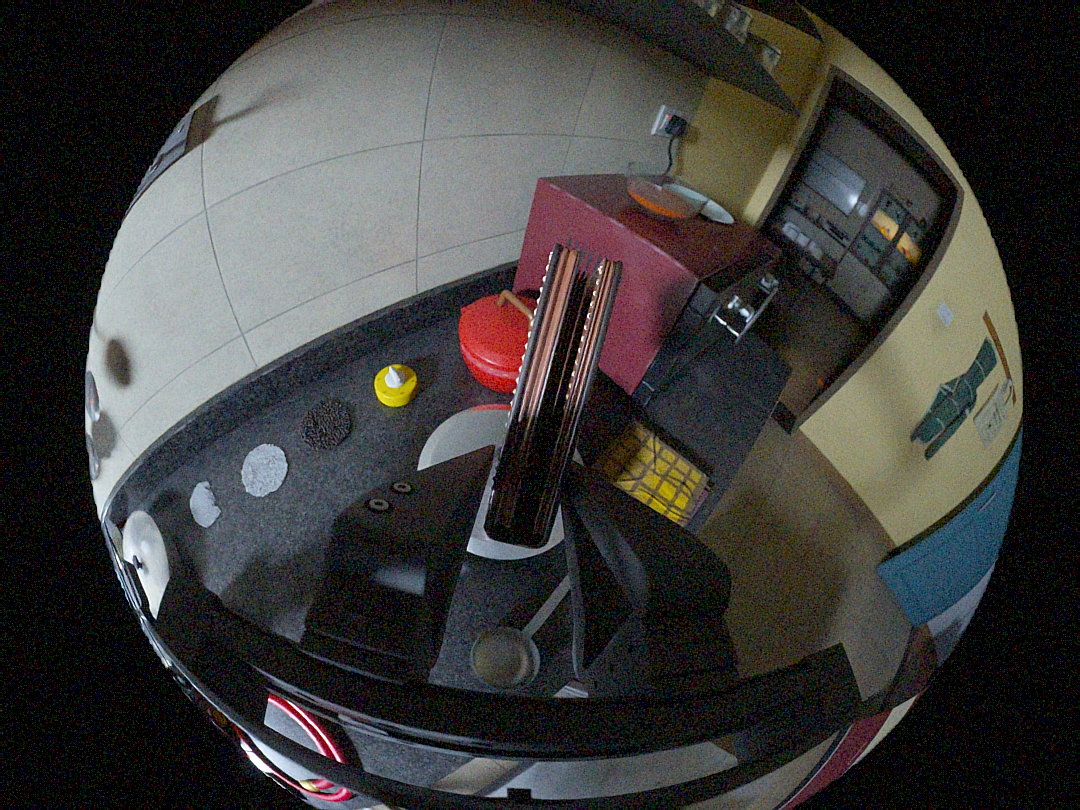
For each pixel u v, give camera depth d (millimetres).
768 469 1801
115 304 134
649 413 647
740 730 58
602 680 69
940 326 1007
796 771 686
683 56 463
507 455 107
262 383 431
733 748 865
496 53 327
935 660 876
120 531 186
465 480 91
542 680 355
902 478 1459
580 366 104
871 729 521
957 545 939
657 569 63
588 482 108
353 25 167
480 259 647
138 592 86
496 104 405
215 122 137
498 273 684
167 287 224
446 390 574
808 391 2378
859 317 3917
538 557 453
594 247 538
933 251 2603
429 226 507
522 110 442
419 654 55
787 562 1470
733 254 545
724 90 684
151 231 151
